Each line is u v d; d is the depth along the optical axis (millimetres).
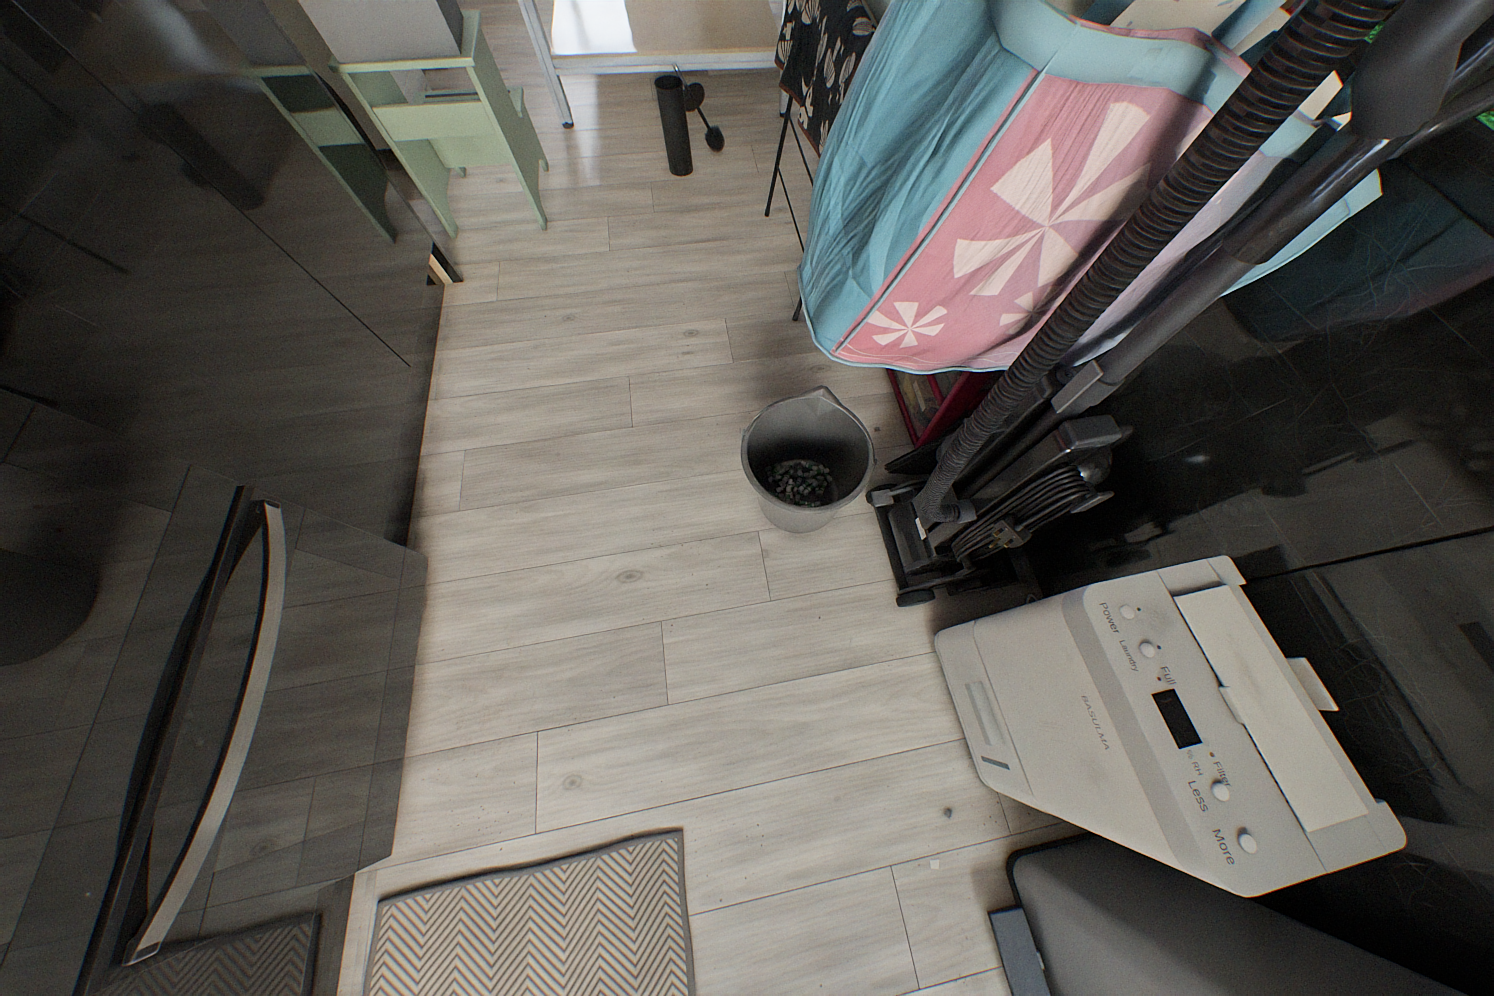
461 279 1473
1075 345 549
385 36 1104
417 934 821
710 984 811
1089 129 275
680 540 1149
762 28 1769
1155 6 360
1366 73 258
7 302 494
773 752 964
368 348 1015
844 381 1372
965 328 434
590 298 1476
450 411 1282
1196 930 590
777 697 1008
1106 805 583
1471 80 261
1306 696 525
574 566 1113
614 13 1779
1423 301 426
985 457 752
